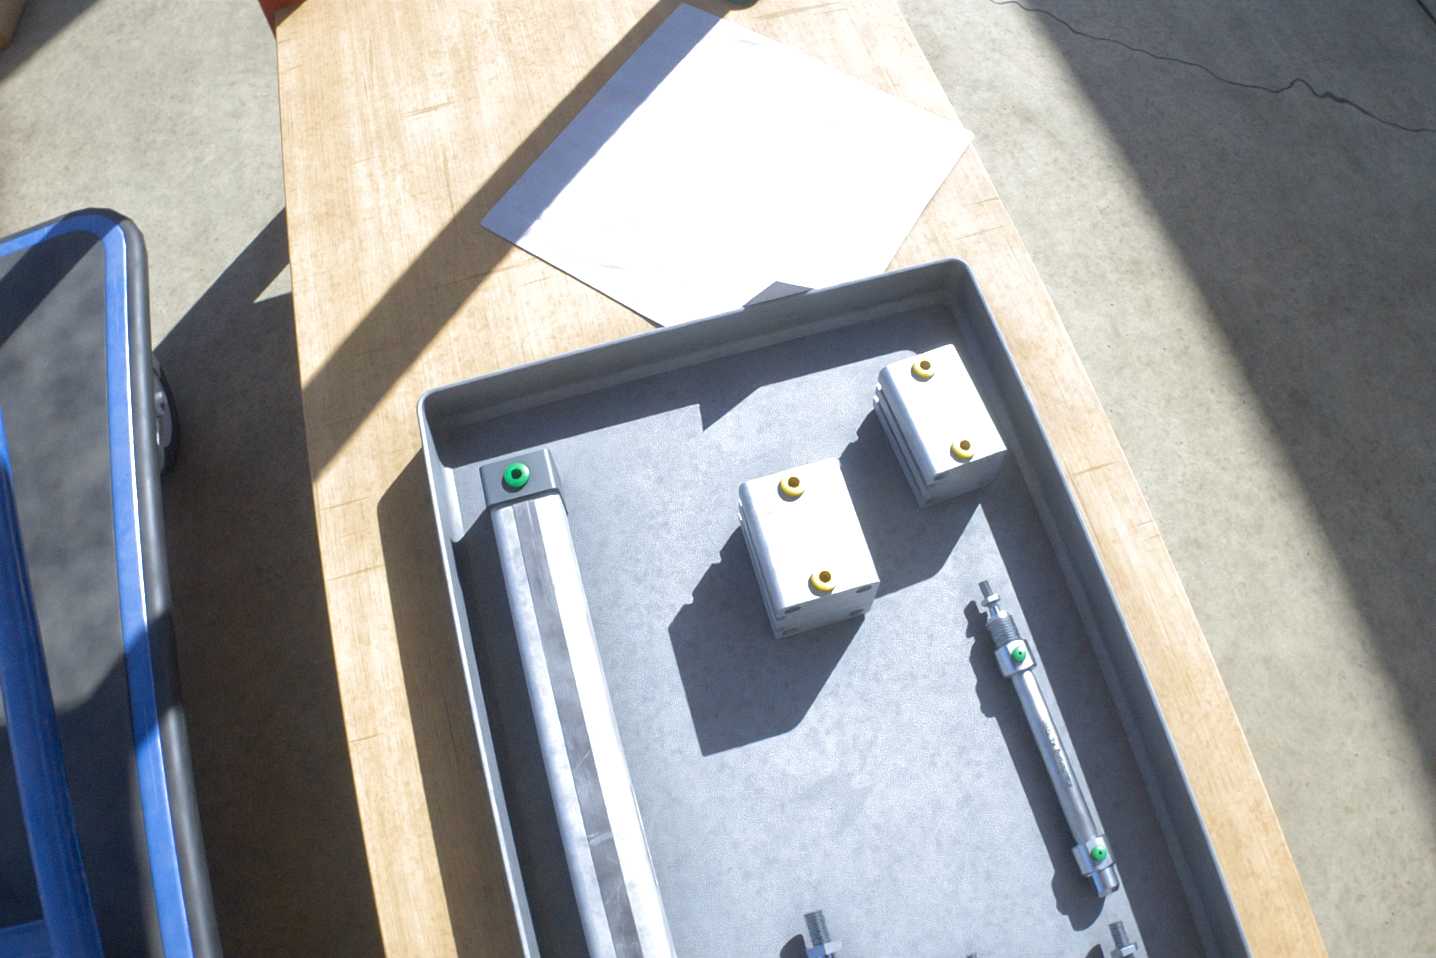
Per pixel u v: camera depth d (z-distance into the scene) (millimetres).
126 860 570
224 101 1077
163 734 606
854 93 755
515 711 573
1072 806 526
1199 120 1022
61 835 505
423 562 615
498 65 780
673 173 727
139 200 1024
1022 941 512
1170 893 518
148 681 619
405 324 684
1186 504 847
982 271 687
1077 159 1001
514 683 579
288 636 825
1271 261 946
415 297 693
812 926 505
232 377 928
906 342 662
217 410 914
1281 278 938
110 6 1162
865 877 530
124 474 679
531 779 557
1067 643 578
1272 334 913
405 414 656
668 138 741
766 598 573
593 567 606
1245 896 518
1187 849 518
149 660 625
